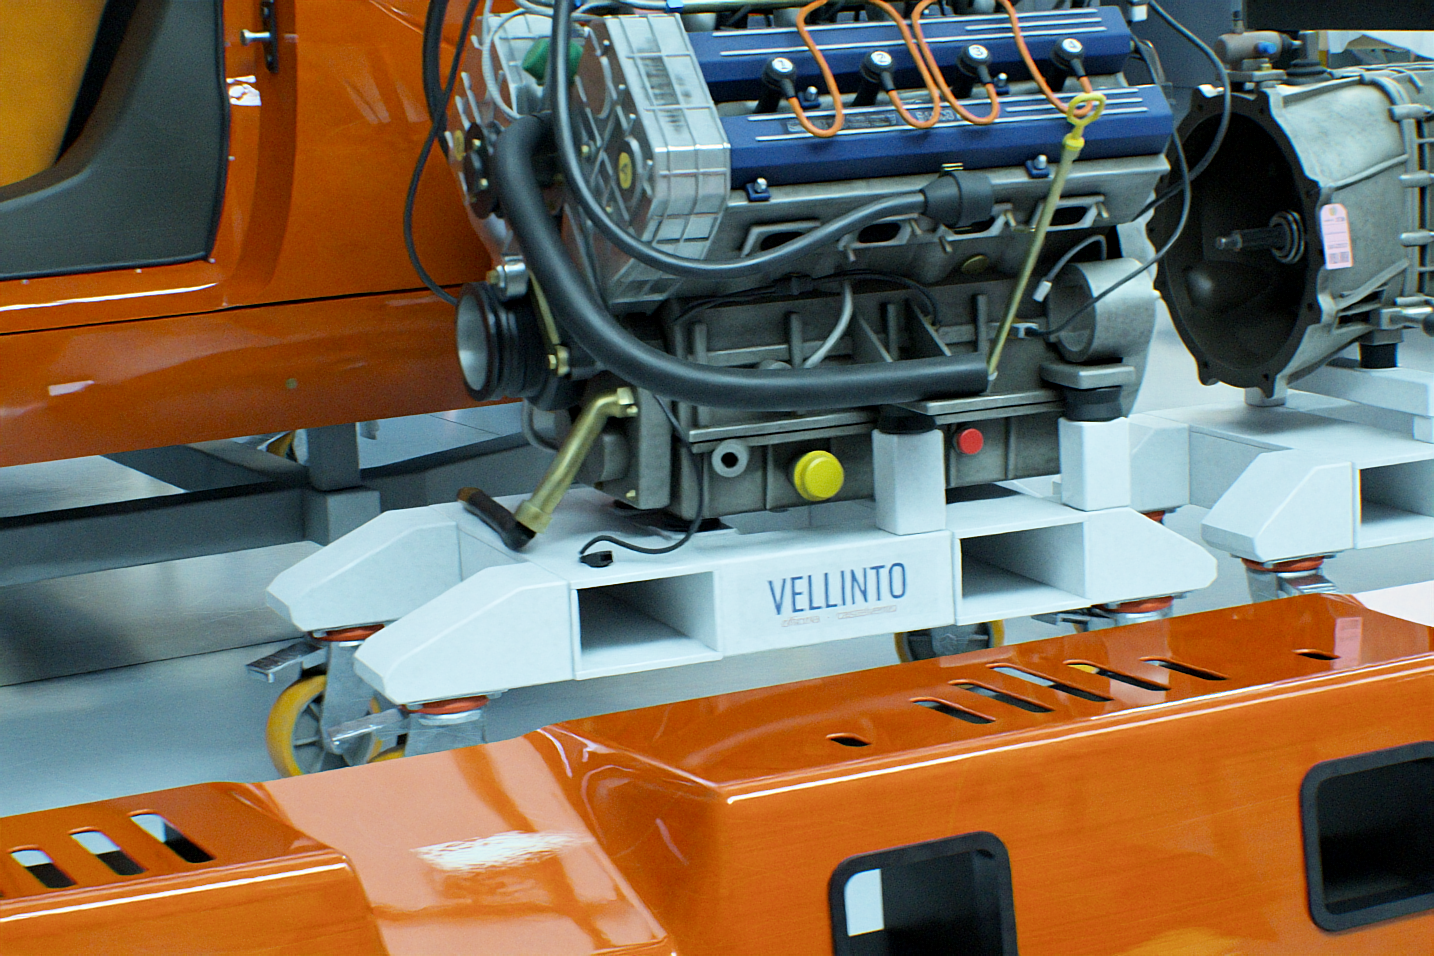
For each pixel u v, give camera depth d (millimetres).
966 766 2136
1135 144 3036
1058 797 2169
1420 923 2318
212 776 3391
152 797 2131
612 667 2971
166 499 3756
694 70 2890
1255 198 3680
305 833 2020
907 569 3082
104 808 2109
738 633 3021
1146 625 2497
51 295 3450
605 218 2856
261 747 3505
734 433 3056
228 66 3527
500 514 3175
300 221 3474
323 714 3260
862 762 2113
